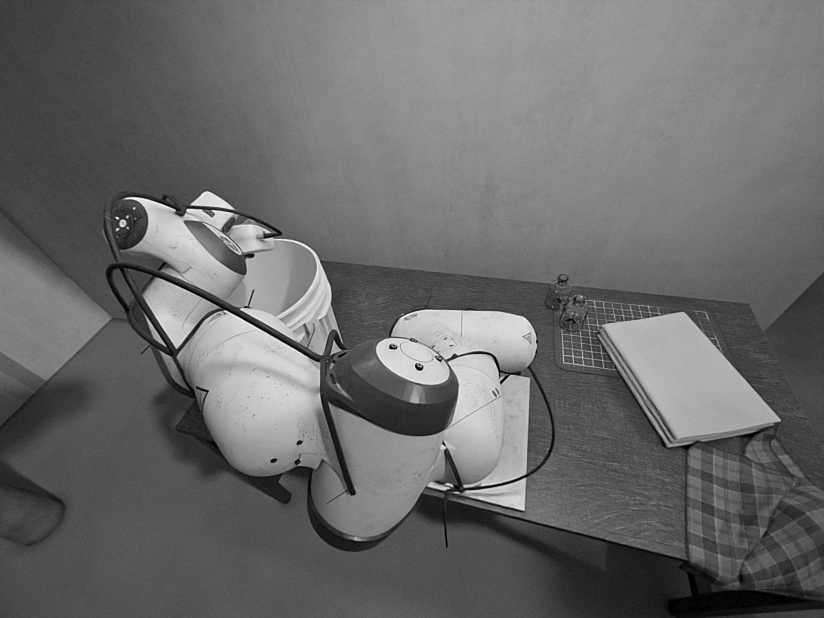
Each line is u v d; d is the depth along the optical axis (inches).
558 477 30.74
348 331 44.45
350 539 12.48
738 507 27.73
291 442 11.46
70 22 40.01
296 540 55.30
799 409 32.64
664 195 38.56
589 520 28.36
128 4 37.21
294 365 12.79
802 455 30.01
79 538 58.39
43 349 80.85
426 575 50.75
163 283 19.57
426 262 53.93
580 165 38.37
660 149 35.42
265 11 34.78
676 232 41.26
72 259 77.97
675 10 28.03
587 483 30.20
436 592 49.34
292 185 49.36
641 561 49.45
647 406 33.09
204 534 57.09
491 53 32.97
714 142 33.89
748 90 30.50
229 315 14.33
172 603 51.27
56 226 70.17
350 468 11.37
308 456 12.05
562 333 40.98
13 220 72.26
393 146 41.80
